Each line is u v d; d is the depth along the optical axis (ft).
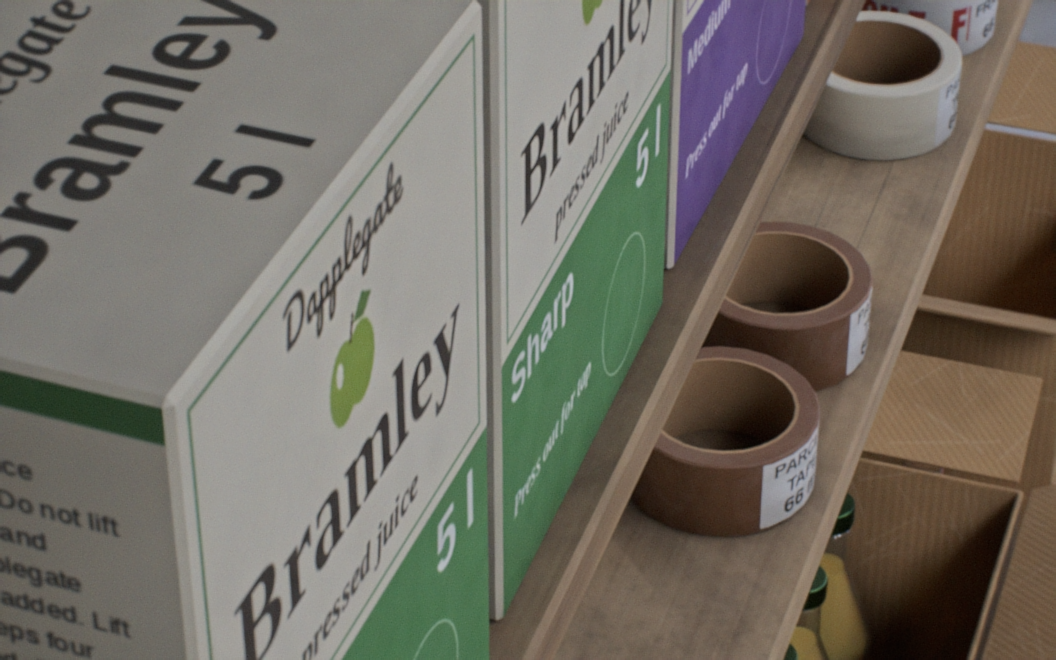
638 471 3.333
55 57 2.397
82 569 2.150
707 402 5.049
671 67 3.382
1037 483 7.353
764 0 3.735
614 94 3.063
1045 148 7.740
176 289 2.127
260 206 2.217
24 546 2.158
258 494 2.217
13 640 2.227
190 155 2.275
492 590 3.006
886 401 6.662
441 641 2.767
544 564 3.114
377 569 2.534
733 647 4.630
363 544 2.483
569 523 3.170
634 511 4.906
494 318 2.793
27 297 2.118
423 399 2.556
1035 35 15.289
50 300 2.115
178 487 2.067
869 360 5.256
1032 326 6.812
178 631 2.151
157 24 2.442
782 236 5.315
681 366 3.457
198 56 2.399
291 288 2.191
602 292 3.183
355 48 2.410
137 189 2.236
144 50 2.407
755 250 5.327
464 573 2.793
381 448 2.474
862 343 5.212
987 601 6.219
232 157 2.273
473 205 2.576
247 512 2.203
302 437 2.283
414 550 2.625
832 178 5.748
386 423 2.473
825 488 4.958
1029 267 7.977
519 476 2.984
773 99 3.892
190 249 2.169
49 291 2.125
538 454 3.044
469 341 2.650
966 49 6.126
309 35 2.427
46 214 2.207
